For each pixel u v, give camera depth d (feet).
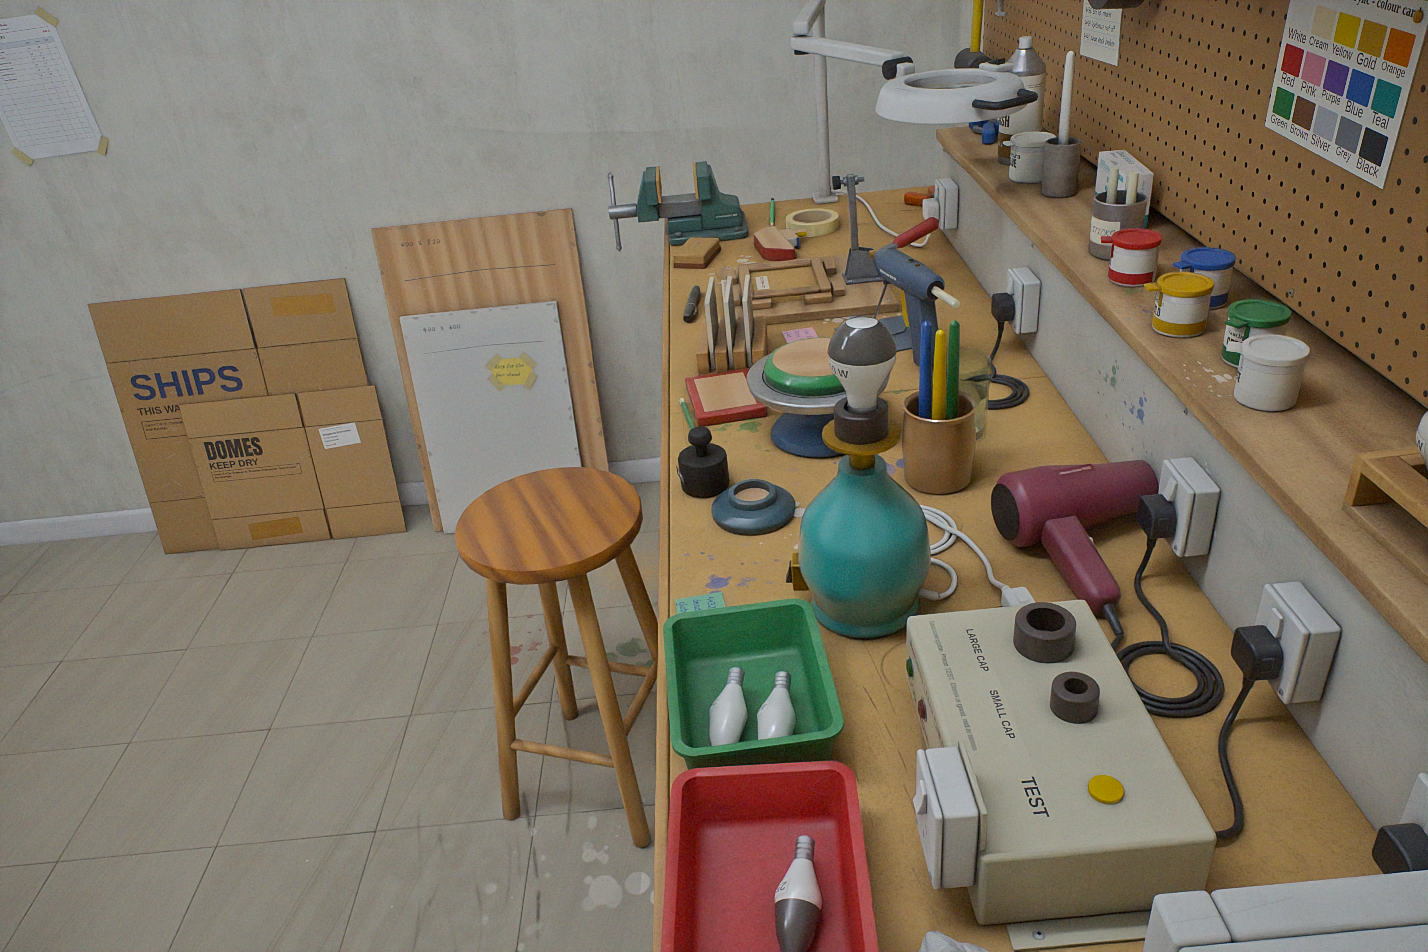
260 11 7.456
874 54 5.133
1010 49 6.226
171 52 7.573
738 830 2.661
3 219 8.158
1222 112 3.796
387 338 8.826
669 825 2.488
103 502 9.559
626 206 6.777
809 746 2.727
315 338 8.672
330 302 8.570
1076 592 3.283
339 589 8.614
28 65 7.568
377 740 7.054
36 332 8.662
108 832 6.566
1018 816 2.337
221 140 7.914
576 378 8.767
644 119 7.967
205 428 8.890
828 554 3.114
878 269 4.891
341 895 5.997
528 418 8.824
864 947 2.172
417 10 7.497
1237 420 3.005
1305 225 3.341
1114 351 3.851
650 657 7.531
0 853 6.498
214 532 9.253
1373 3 2.896
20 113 7.745
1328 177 3.193
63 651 8.227
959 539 3.678
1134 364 3.677
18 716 7.604
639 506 5.540
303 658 7.880
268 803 6.653
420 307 8.524
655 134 8.030
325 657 7.867
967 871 2.313
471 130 7.955
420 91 7.790
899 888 2.488
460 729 7.073
